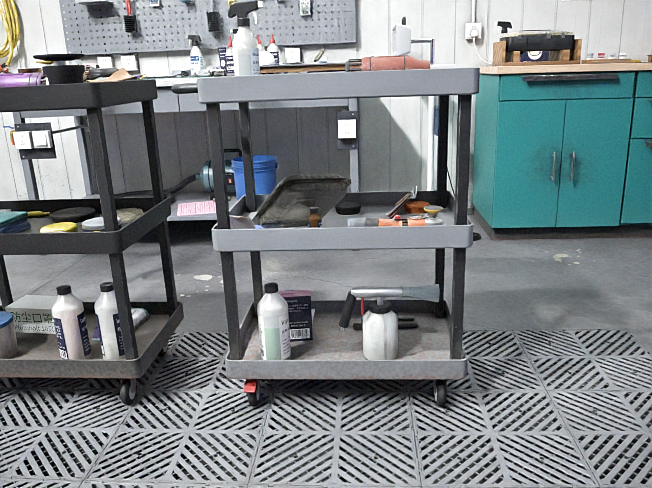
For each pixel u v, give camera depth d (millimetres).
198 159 3561
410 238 1392
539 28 3204
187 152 3552
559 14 3174
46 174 3654
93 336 1793
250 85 1305
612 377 1675
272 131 3479
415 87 1283
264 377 1537
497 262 2692
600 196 2876
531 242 2971
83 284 2609
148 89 1651
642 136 2773
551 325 2025
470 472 1308
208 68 2909
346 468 1339
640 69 2666
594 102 2740
